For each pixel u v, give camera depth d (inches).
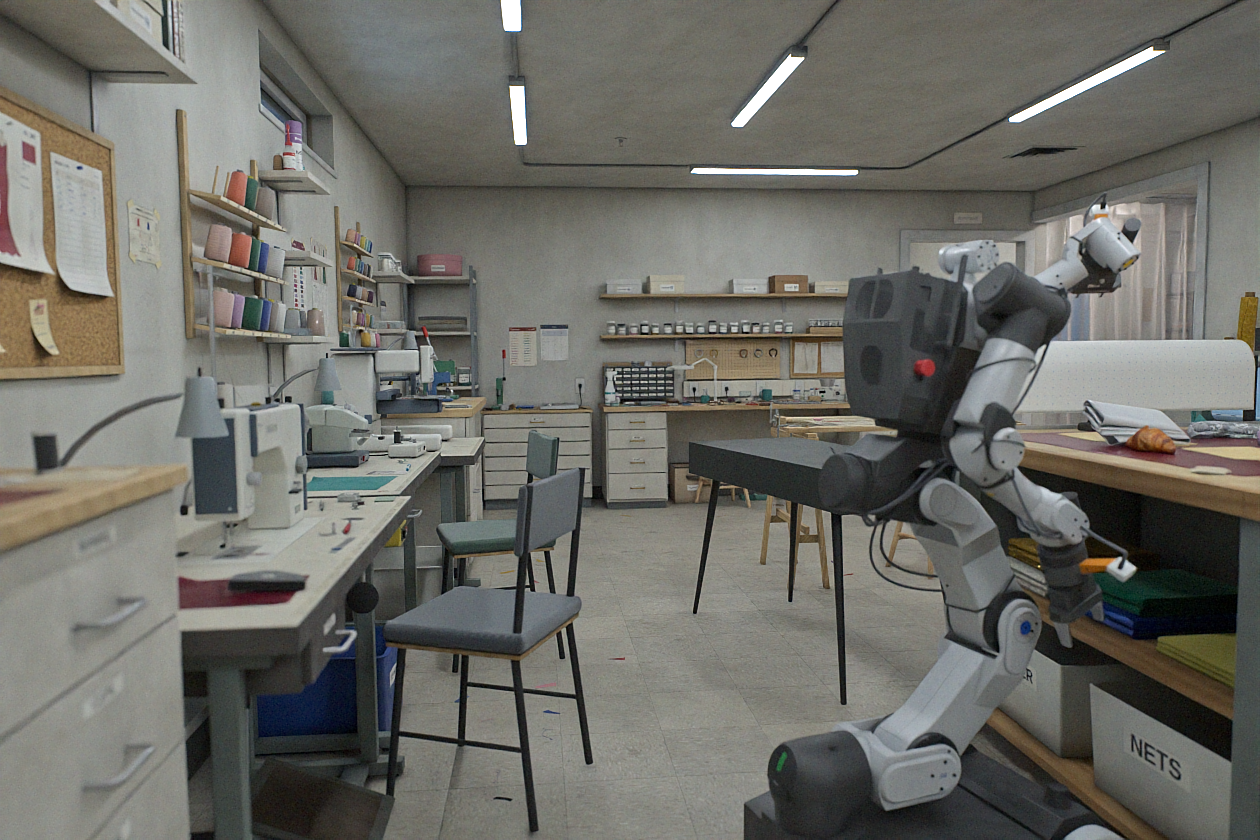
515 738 106.71
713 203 281.31
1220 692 67.78
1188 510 100.33
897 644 139.58
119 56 74.76
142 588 44.06
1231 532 94.12
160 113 93.37
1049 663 90.01
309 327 134.35
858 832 70.93
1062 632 71.71
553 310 278.58
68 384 74.11
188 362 99.86
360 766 95.84
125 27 68.23
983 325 66.30
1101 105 189.55
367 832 78.75
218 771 53.05
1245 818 63.24
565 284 278.41
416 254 273.30
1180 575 88.86
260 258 114.55
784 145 223.72
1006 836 71.56
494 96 178.91
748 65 161.16
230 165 114.81
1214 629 81.11
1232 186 208.30
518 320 277.71
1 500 36.43
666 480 263.36
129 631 42.58
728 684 123.46
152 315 90.65
